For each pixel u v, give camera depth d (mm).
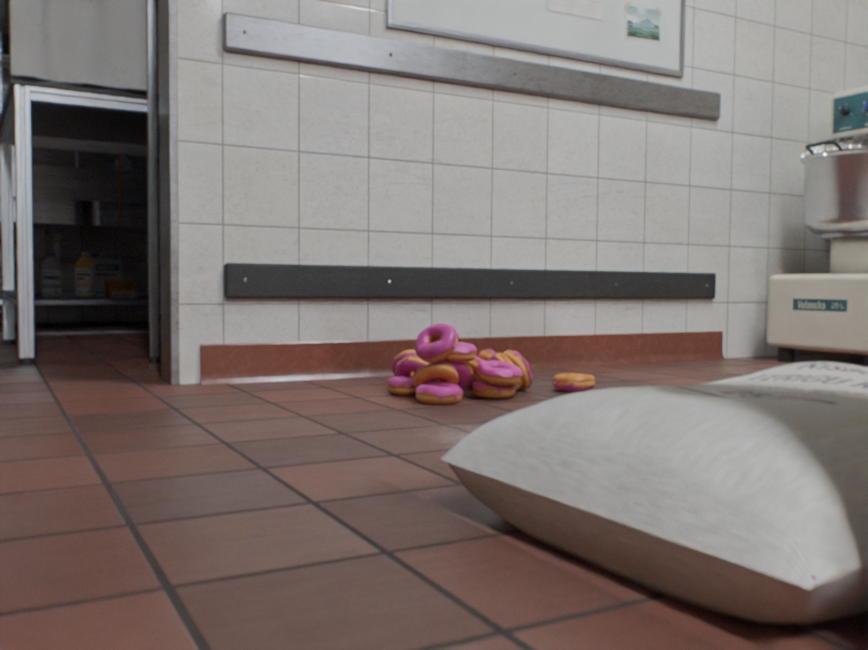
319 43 2158
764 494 596
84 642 579
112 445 1281
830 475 613
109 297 4685
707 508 612
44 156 5015
